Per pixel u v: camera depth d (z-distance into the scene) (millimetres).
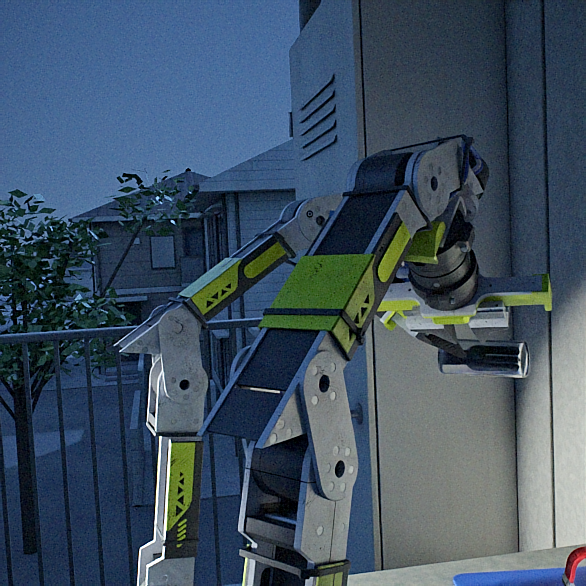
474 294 705
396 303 750
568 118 1096
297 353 501
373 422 1268
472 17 1254
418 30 1238
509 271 1296
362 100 1230
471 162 670
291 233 851
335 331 498
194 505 824
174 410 814
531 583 965
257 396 488
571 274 1113
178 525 818
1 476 2613
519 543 1331
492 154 1276
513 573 995
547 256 1185
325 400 492
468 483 1306
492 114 1272
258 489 528
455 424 1294
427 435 1286
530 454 1272
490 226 1284
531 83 1195
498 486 1317
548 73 1143
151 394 857
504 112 1276
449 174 618
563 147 1114
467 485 1306
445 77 1252
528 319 1250
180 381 810
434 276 665
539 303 699
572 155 1092
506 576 988
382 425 1269
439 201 606
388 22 1228
